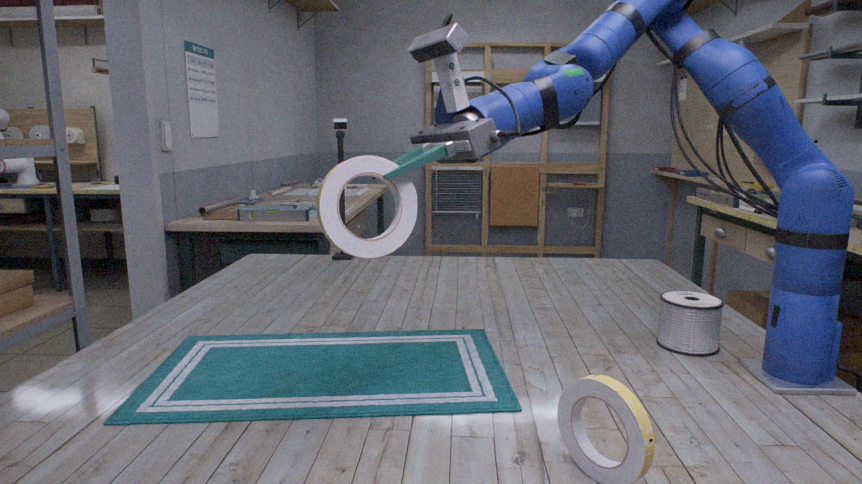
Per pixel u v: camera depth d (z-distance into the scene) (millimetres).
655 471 643
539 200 4682
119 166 2150
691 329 973
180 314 1200
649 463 577
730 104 861
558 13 4464
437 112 782
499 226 4800
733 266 3560
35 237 5015
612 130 4611
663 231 4743
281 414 770
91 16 4341
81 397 819
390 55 4584
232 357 965
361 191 3361
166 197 2274
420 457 673
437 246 4776
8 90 4781
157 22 2185
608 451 685
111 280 4611
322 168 4780
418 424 750
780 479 626
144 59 2077
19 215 4525
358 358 964
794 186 814
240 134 3048
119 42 2064
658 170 4398
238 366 928
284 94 3814
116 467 647
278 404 799
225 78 2840
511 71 4486
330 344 1027
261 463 659
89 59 4701
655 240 4760
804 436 715
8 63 4738
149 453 677
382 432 729
